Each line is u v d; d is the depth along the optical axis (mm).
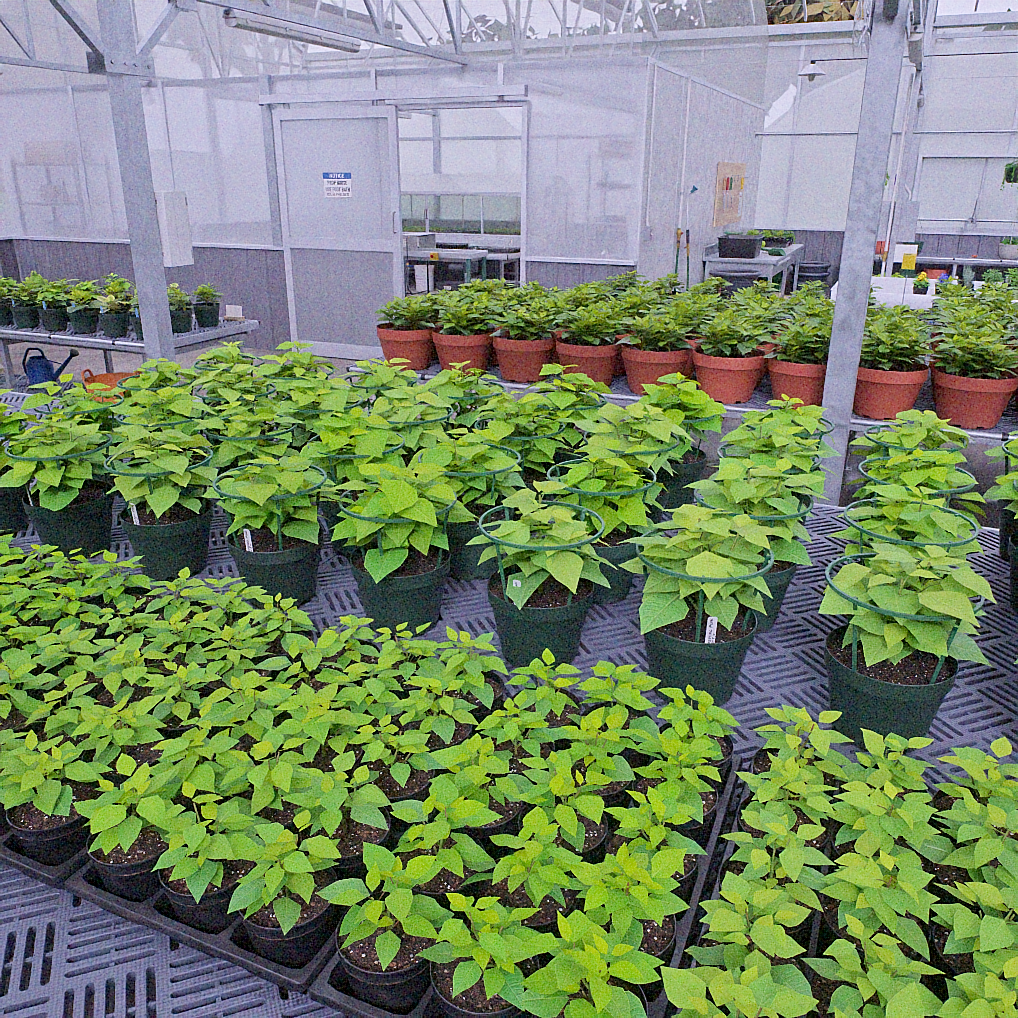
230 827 1057
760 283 5688
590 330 3727
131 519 2018
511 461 1948
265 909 999
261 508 1792
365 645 1500
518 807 1166
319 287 8171
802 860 960
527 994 864
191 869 1001
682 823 1037
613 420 2129
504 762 1177
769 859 1009
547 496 2259
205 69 11860
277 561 1807
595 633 1800
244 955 986
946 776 1367
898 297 6710
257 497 1726
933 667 1422
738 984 839
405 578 1690
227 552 2166
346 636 1452
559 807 1074
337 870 1075
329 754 1267
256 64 12747
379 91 7274
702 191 8759
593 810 1064
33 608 1693
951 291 4915
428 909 957
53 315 5157
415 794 1174
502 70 6921
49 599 1668
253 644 1470
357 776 1111
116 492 2535
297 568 1842
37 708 1321
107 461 1961
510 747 1286
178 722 1341
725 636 1518
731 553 1479
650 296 4404
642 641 1762
